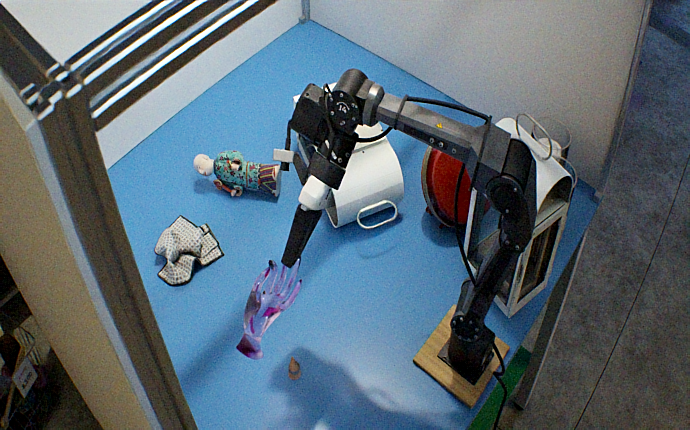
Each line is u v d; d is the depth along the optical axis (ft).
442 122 2.861
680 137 9.632
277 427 3.578
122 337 0.834
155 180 4.935
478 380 3.695
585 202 4.644
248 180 4.679
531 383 6.308
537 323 7.438
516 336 3.915
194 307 4.139
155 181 4.928
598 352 7.101
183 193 4.829
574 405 6.678
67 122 0.638
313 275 4.292
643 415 6.483
